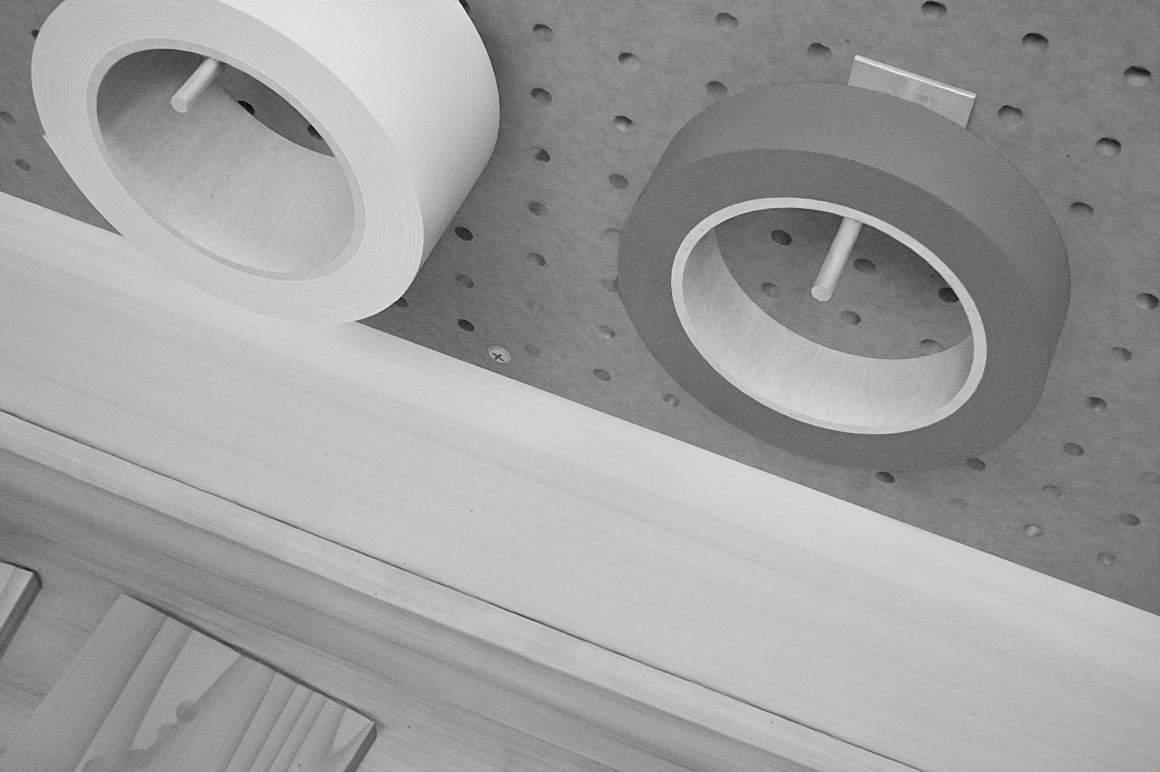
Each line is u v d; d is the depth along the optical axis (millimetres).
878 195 420
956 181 418
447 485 785
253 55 440
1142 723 716
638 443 698
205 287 521
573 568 800
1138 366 513
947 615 709
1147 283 486
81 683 900
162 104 509
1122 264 484
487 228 583
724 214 444
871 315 542
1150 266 480
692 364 491
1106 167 459
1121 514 571
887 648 748
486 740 913
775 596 750
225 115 527
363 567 863
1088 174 463
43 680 920
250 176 524
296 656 934
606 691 837
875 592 716
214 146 522
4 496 940
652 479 715
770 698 826
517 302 609
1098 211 472
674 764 873
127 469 886
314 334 728
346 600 871
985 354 444
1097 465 556
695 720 827
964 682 745
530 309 609
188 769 878
